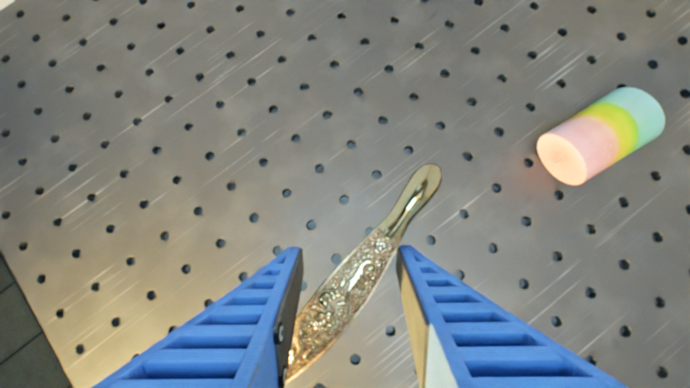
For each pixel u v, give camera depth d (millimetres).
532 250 423
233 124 478
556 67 465
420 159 453
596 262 416
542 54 470
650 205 424
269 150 468
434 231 434
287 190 468
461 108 462
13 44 525
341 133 466
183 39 508
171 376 68
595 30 471
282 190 456
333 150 462
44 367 1177
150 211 462
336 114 472
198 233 453
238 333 75
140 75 502
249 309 84
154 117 488
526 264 420
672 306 402
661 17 469
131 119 489
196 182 466
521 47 473
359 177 453
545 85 461
